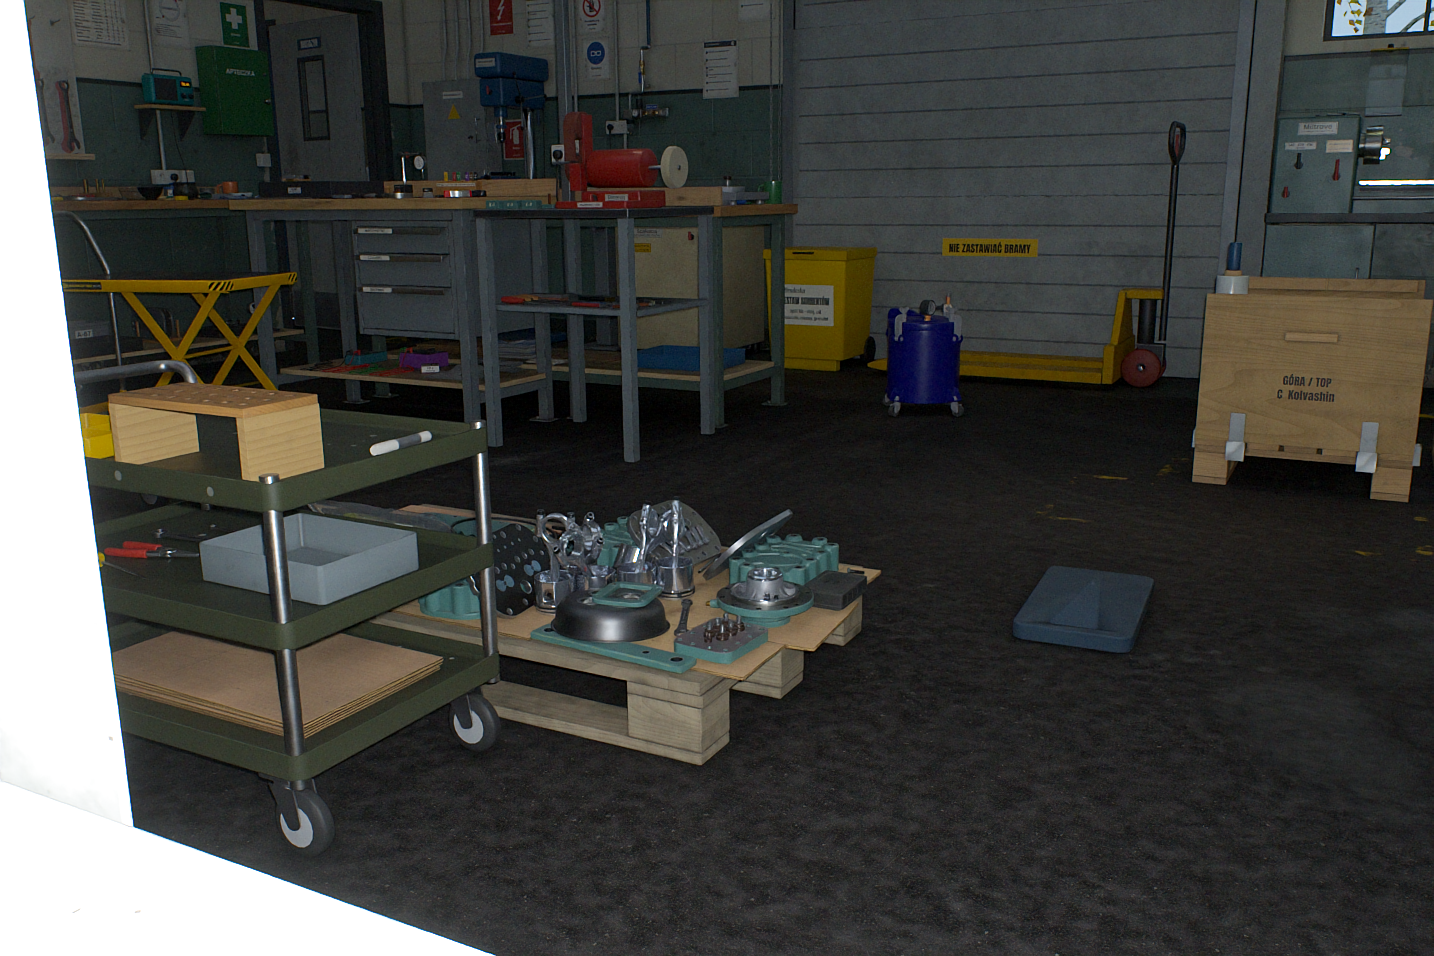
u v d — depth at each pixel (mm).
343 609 1676
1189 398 5365
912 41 6277
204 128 6669
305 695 1824
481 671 1962
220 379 4651
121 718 1801
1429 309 3419
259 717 1757
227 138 6817
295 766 1638
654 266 6621
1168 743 2032
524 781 1923
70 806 220
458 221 4397
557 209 4130
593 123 7403
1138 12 5743
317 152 8195
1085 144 5978
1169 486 3784
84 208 5307
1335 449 3607
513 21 7521
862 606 2718
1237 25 5558
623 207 4022
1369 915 1546
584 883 1636
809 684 2290
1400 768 1936
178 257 6616
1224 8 5568
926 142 6351
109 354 5662
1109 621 2508
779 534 3297
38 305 197
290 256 8606
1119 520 3402
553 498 3713
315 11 8258
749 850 1714
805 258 6185
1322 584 2836
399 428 2008
